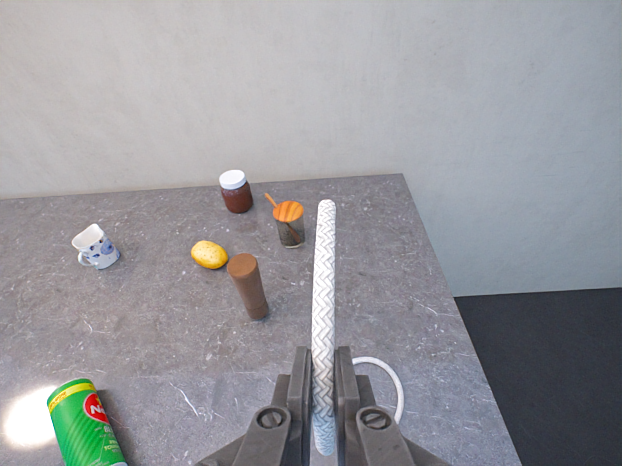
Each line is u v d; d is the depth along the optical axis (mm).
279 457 79
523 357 1408
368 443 83
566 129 962
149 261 798
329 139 966
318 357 127
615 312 1533
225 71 817
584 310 1552
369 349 594
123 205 980
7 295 748
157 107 881
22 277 787
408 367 565
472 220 1238
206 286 728
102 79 823
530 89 870
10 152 971
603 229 1295
